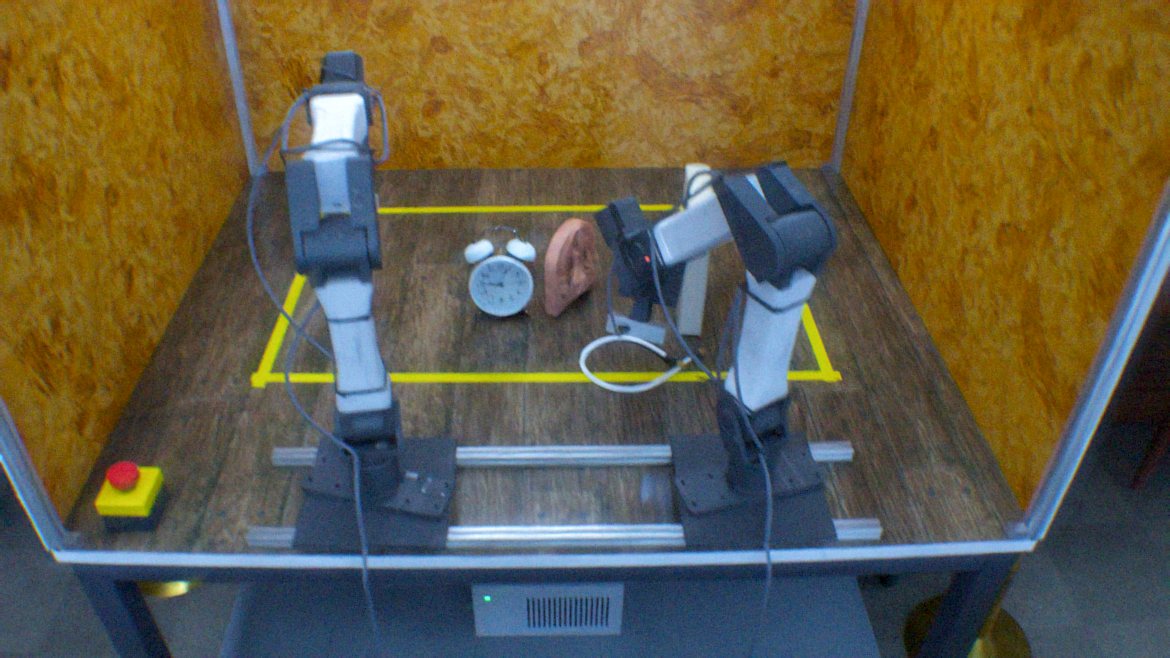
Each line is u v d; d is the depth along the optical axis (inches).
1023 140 47.28
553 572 46.74
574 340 59.60
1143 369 96.98
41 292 44.57
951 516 47.30
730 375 44.50
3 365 41.08
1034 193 46.29
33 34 43.35
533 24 71.80
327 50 72.58
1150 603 81.48
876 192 70.16
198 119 66.05
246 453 50.92
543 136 77.58
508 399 54.89
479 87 74.84
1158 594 82.28
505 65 73.77
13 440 40.82
